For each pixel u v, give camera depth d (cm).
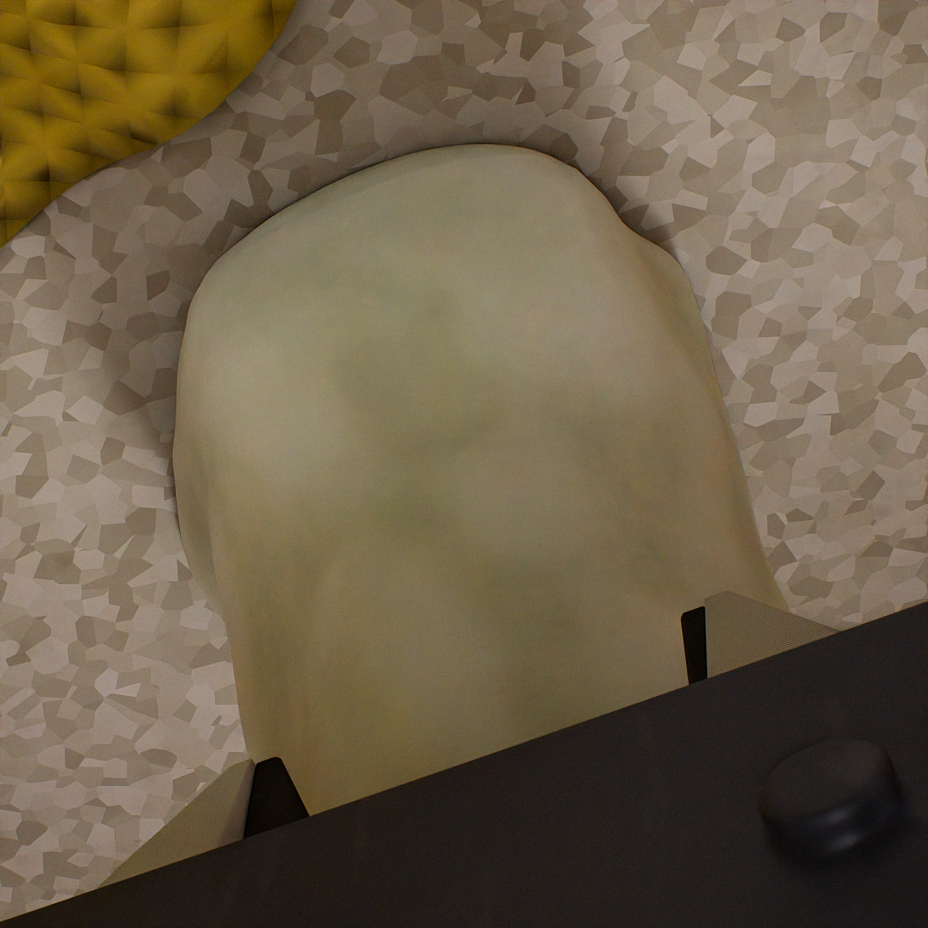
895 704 12.0
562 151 25.1
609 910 11.5
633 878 11.6
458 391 22.7
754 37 24.7
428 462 22.1
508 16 24.2
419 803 13.0
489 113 24.7
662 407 22.8
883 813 11.2
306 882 12.8
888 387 27.4
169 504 26.7
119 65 22.6
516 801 12.6
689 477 22.4
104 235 24.8
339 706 20.9
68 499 26.4
